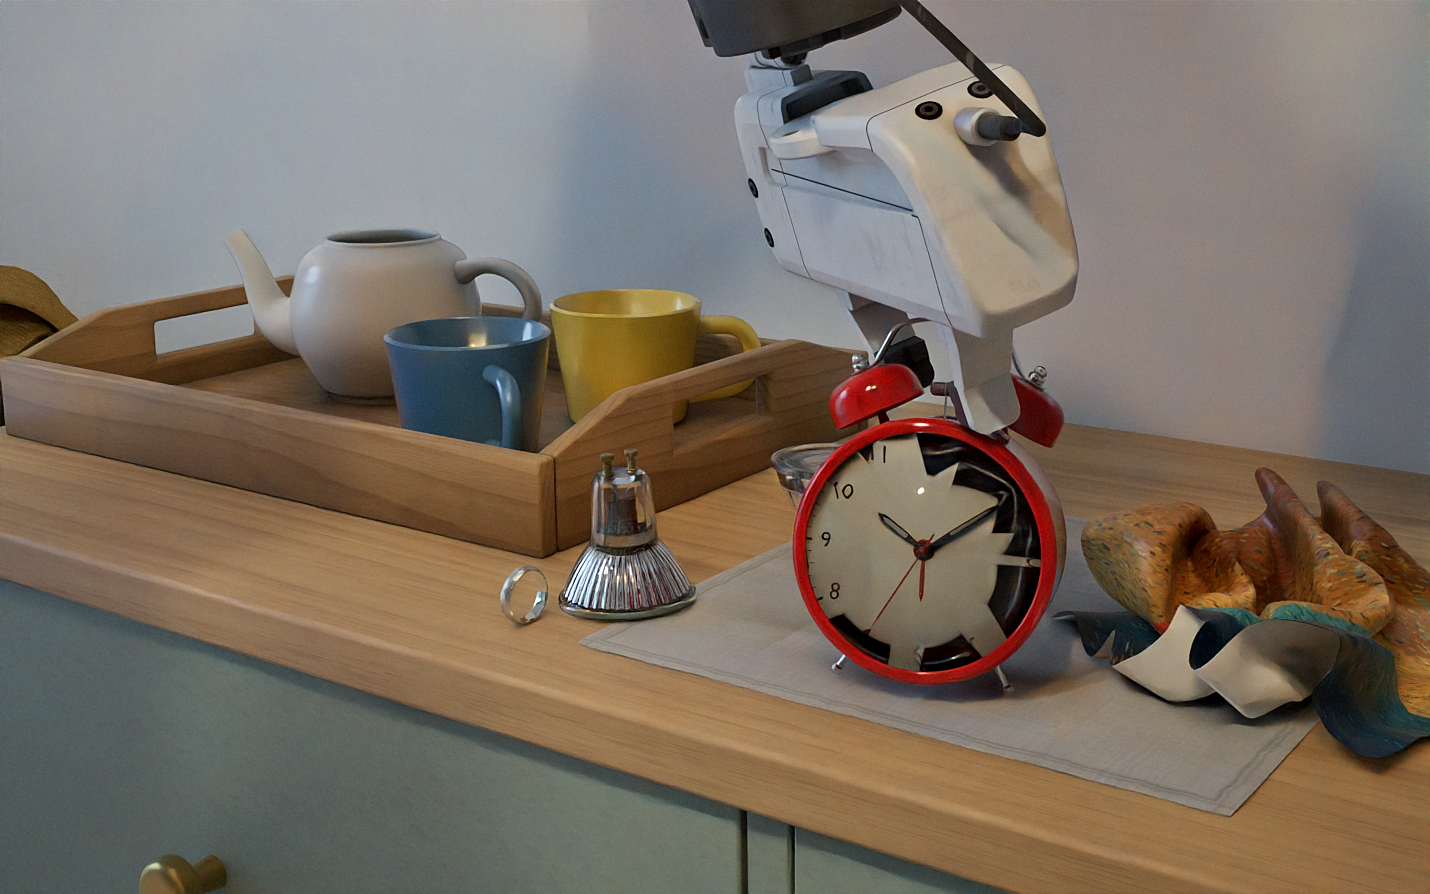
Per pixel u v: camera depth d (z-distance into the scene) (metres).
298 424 0.868
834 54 1.075
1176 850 0.522
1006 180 0.534
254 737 0.767
